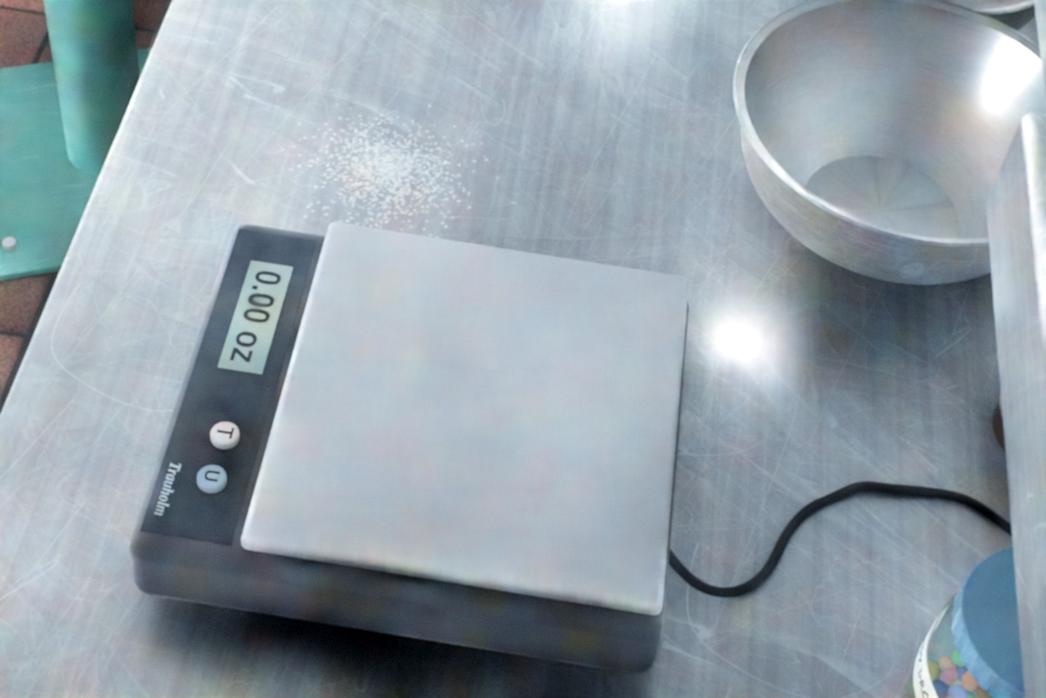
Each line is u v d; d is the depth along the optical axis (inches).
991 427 41.83
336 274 39.15
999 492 40.55
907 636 37.73
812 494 40.04
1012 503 15.15
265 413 37.11
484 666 36.36
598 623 34.60
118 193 44.48
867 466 40.72
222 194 44.78
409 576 34.80
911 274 41.92
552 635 34.96
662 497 35.84
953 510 40.09
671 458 36.55
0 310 87.43
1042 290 15.35
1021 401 15.36
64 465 38.80
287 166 45.65
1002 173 17.28
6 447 38.99
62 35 86.15
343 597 34.94
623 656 35.22
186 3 49.66
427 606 34.79
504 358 37.95
